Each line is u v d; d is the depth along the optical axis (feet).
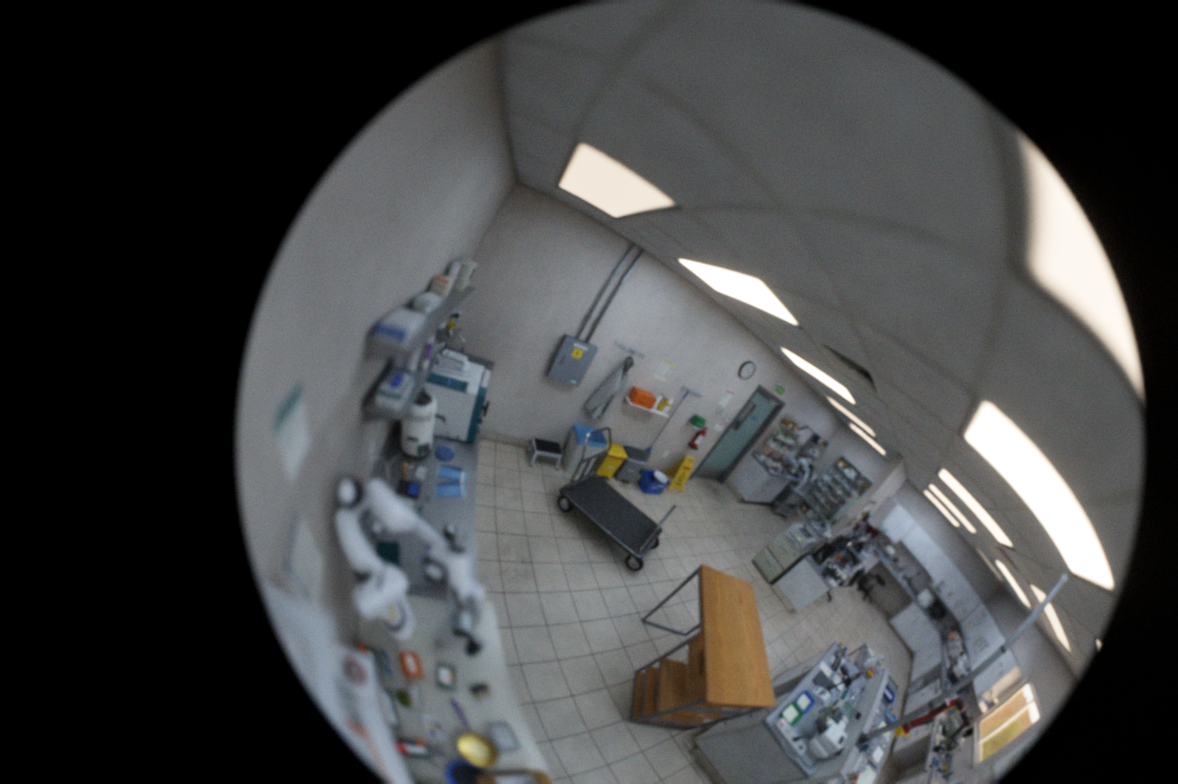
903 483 18.763
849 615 14.164
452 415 4.585
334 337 0.872
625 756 3.555
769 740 3.361
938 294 1.449
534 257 6.605
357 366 1.528
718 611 5.408
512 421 9.695
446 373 4.449
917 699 7.336
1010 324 0.911
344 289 0.752
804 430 19.884
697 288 10.023
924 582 15.750
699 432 15.100
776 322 7.190
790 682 5.963
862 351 4.252
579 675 5.002
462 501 4.059
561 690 4.394
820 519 23.770
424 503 3.398
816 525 14.692
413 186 0.870
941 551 14.816
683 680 5.001
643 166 2.292
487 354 7.694
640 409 12.519
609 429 9.747
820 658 6.224
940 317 1.674
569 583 7.192
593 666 5.429
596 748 3.460
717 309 11.051
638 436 13.458
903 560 17.571
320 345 0.680
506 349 7.984
